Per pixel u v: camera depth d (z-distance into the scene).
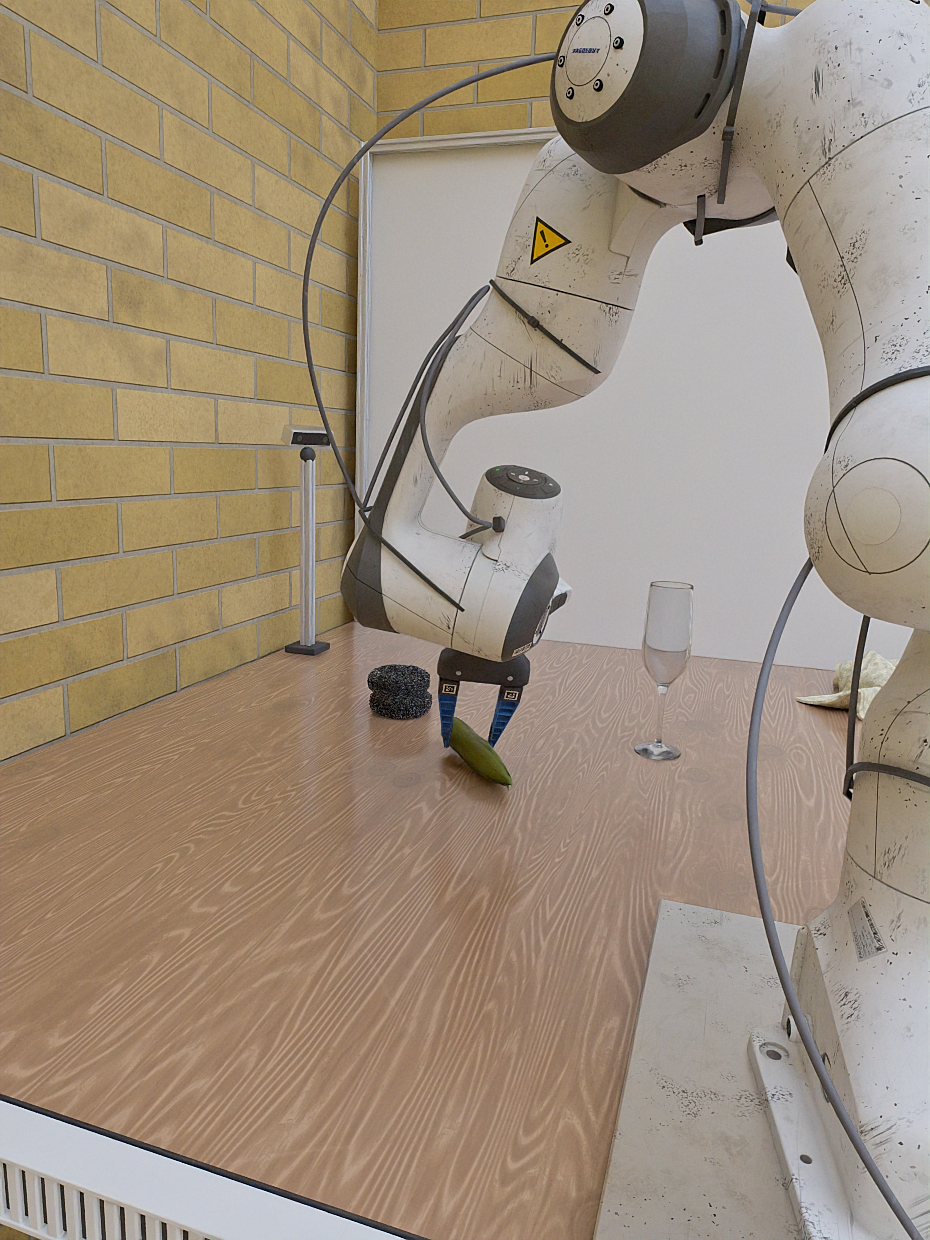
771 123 0.463
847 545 0.364
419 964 0.614
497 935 0.654
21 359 0.965
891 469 0.346
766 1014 0.551
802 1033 0.317
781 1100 0.465
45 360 0.998
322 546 1.696
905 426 0.349
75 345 1.039
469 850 0.791
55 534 1.039
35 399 0.990
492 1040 0.538
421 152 1.592
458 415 0.664
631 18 0.461
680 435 1.537
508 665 0.900
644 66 0.462
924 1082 0.388
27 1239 1.113
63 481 1.042
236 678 1.329
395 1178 0.434
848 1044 0.419
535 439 1.621
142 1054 0.514
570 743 1.092
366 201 1.621
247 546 1.441
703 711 1.252
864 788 0.454
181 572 1.279
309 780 0.940
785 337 1.455
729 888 0.740
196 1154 0.444
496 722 0.987
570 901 0.708
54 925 0.645
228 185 1.293
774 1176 0.426
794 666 1.547
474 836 0.820
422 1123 0.470
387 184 1.622
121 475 1.137
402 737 1.090
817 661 1.533
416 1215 0.414
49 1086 0.486
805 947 0.499
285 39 1.398
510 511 0.724
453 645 0.726
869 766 0.437
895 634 1.484
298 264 1.505
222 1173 0.436
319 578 1.698
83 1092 0.483
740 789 0.962
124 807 0.854
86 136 1.022
